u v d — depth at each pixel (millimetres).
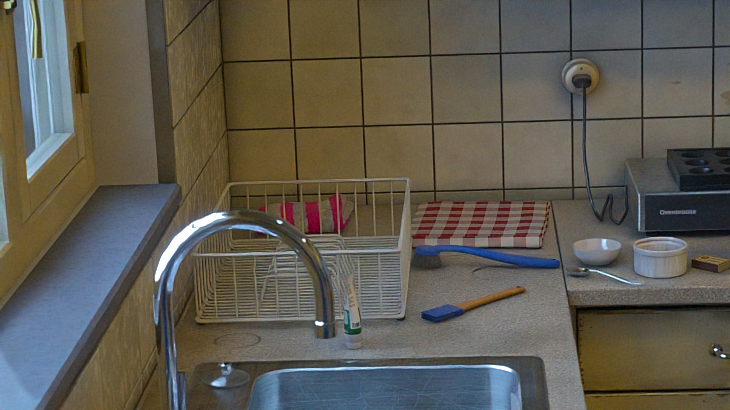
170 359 2132
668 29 3405
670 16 3399
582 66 3395
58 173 2655
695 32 3404
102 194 2852
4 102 2360
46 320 2241
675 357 2991
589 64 3407
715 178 3176
